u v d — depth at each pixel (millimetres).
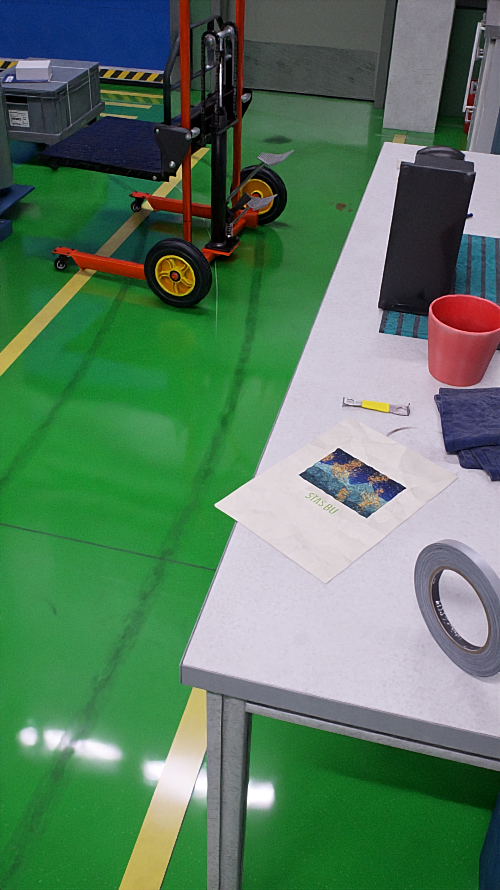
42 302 2884
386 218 1579
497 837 1217
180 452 2231
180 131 2630
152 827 1402
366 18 4792
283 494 929
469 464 970
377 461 981
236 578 827
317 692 722
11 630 1734
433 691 725
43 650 1695
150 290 2975
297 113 4816
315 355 1171
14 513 2022
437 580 749
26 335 2701
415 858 1370
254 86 5202
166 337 2713
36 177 3866
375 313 1274
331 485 944
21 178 3852
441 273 1212
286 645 762
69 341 2678
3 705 1587
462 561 693
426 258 1204
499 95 2715
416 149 1922
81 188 3763
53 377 2507
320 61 5006
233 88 2848
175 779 1475
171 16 4865
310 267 3161
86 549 1931
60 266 3068
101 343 2672
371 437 1018
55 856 1357
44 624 1750
